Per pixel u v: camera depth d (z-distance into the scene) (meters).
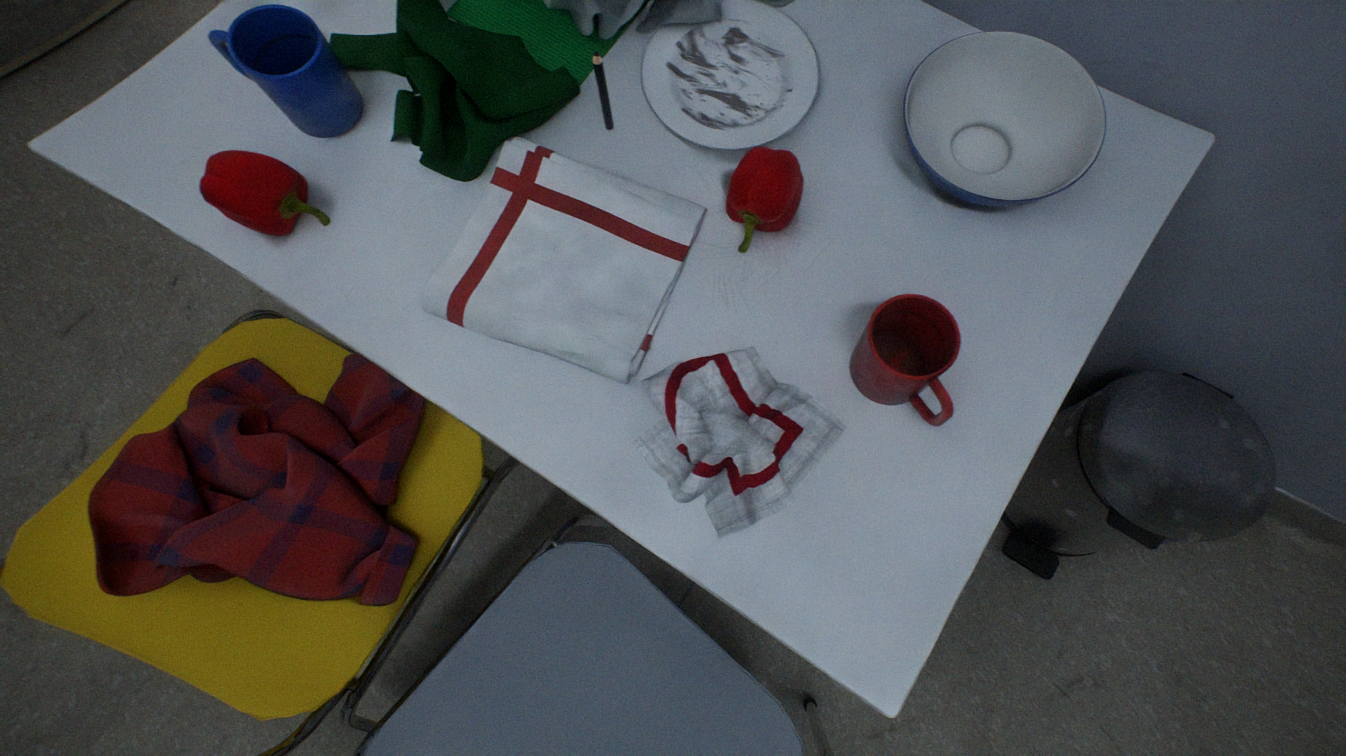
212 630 0.946
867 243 0.790
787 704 1.326
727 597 0.680
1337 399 1.098
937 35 0.871
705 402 0.729
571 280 0.764
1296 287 0.967
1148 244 0.791
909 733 1.314
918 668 0.663
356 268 0.778
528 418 0.730
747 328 0.760
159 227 1.602
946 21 0.877
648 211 0.778
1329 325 0.995
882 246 0.789
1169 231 0.988
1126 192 0.809
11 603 1.385
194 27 0.862
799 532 0.698
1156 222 0.798
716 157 0.822
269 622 0.950
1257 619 1.381
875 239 0.792
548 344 0.731
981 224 0.798
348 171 0.813
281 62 0.804
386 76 0.850
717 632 1.361
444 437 1.018
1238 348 1.102
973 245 0.790
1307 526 1.396
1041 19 0.843
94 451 1.460
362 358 1.050
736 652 1.351
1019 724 1.321
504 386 0.740
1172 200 0.806
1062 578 1.395
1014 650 1.357
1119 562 1.405
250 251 0.783
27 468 1.452
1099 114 0.758
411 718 0.914
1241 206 0.907
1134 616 1.377
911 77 0.769
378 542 0.922
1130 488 1.069
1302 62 0.761
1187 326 1.117
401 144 0.824
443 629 1.362
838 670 0.662
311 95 0.763
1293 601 1.391
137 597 0.959
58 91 1.688
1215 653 1.362
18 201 1.611
